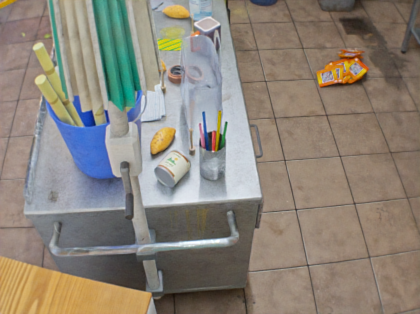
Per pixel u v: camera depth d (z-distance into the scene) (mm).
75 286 1225
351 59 2956
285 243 2198
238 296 2032
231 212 1434
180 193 1399
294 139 2594
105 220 1426
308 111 2726
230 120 1578
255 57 3024
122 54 804
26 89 2862
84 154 1326
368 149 2550
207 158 1351
